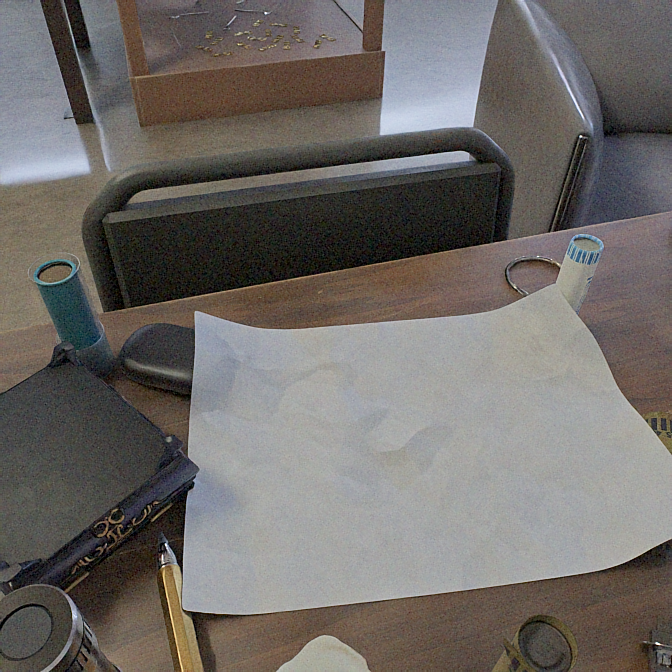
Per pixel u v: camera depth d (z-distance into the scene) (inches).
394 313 19.20
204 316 17.39
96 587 13.10
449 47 116.07
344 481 14.97
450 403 16.68
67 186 80.75
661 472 14.19
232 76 91.05
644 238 22.12
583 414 16.45
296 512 14.36
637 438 15.28
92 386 14.93
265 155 20.93
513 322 18.71
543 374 17.44
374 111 96.76
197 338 16.63
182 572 13.36
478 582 13.23
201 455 15.27
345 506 14.48
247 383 16.73
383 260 23.88
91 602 12.87
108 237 20.88
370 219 22.78
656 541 13.14
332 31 101.21
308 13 107.30
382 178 22.24
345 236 22.90
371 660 12.14
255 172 21.08
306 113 96.03
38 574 11.82
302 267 23.17
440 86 103.65
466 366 17.63
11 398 14.63
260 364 17.29
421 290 19.98
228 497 14.59
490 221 24.11
